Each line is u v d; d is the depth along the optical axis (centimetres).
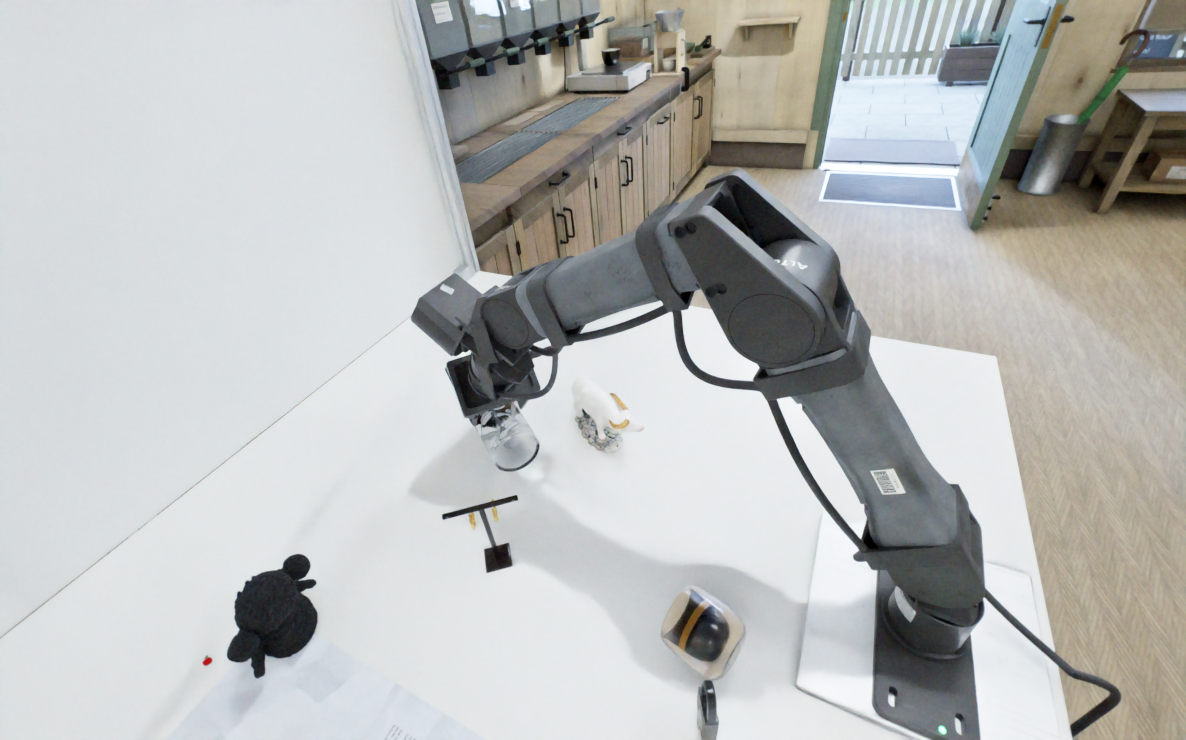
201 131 65.6
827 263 35.0
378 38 85.9
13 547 57.4
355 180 87.4
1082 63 298.2
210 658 53.3
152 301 64.5
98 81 56.0
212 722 48.9
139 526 68.3
